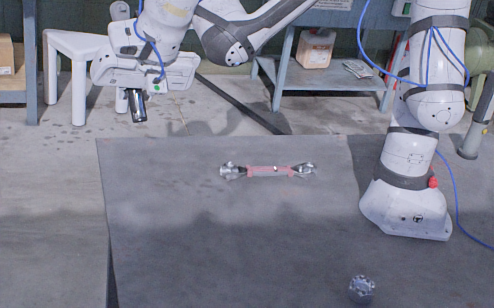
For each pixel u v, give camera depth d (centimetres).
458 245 141.0
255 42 106.1
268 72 379.4
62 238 247.3
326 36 386.4
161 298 113.3
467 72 120.2
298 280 122.9
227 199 143.3
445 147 182.2
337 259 130.3
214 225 134.2
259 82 406.2
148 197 139.5
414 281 127.8
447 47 117.7
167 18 104.3
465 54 397.8
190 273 120.1
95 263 237.7
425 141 133.6
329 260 129.7
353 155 170.0
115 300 178.9
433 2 117.5
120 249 123.1
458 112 121.0
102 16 366.4
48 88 333.6
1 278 223.9
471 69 399.5
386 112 395.3
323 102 393.9
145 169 149.1
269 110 372.8
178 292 115.2
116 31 109.4
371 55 432.7
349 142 176.2
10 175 278.5
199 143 163.4
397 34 429.2
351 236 138.0
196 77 395.4
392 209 140.1
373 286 119.6
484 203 158.3
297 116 371.4
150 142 160.2
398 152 135.3
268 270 124.2
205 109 362.1
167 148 158.9
